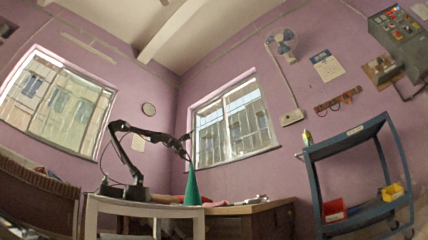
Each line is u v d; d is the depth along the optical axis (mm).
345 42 1113
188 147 2435
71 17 1797
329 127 1072
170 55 3105
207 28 2603
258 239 521
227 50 2619
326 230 500
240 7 2227
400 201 242
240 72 2174
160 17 2352
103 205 369
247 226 522
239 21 2466
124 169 1860
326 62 1244
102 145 1752
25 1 888
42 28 1303
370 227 477
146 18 2334
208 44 2911
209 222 648
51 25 1449
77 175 1348
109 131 697
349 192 750
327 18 1340
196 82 2965
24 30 1007
